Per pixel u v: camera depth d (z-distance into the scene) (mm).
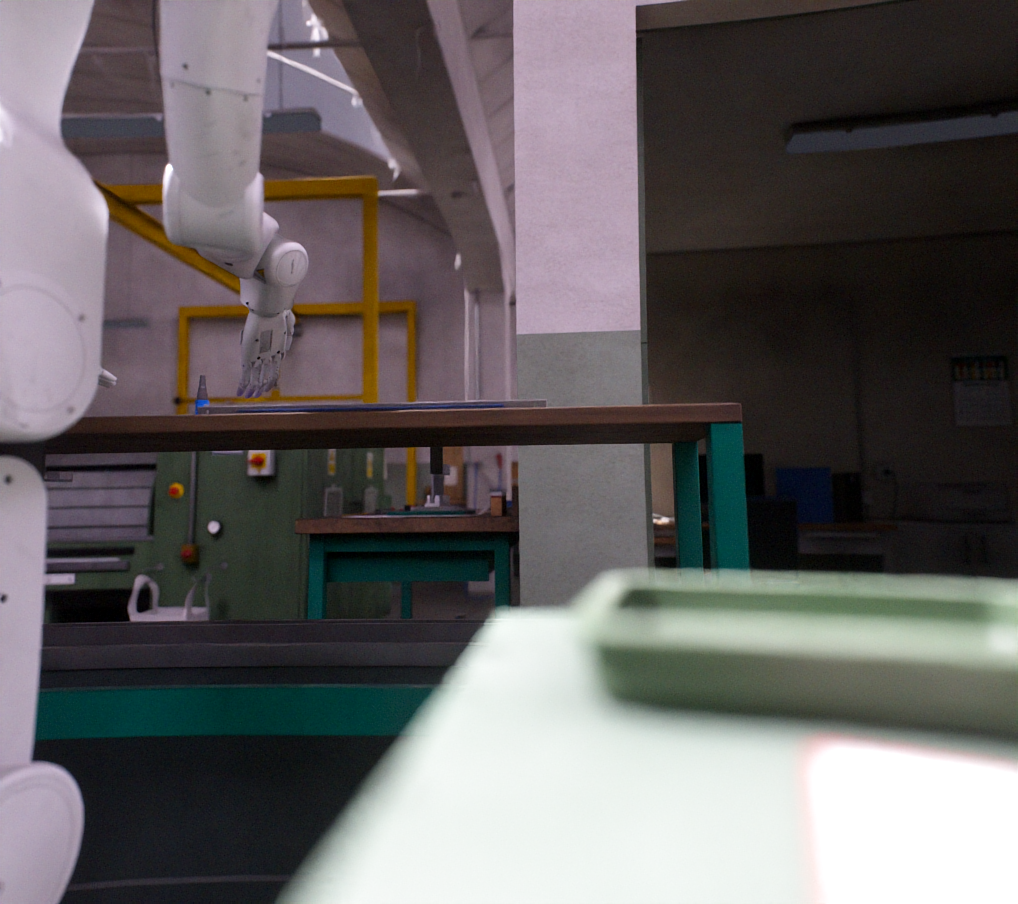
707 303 5253
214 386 9334
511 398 8962
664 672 188
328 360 9228
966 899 109
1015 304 5063
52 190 709
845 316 5156
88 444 1262
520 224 1927
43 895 695
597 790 145
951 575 4466
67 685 1148
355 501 4306
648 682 189
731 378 5188
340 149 8189
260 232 861
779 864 118
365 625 1278
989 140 3819
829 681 180
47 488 4251
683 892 110
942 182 4278
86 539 3750
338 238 9366
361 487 4555
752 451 5127
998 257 5102
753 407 5155
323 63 6280
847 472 5056
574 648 275
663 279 5299
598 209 1910
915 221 4857
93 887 1122
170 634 1309
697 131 3588
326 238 9381
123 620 4983
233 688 1035
